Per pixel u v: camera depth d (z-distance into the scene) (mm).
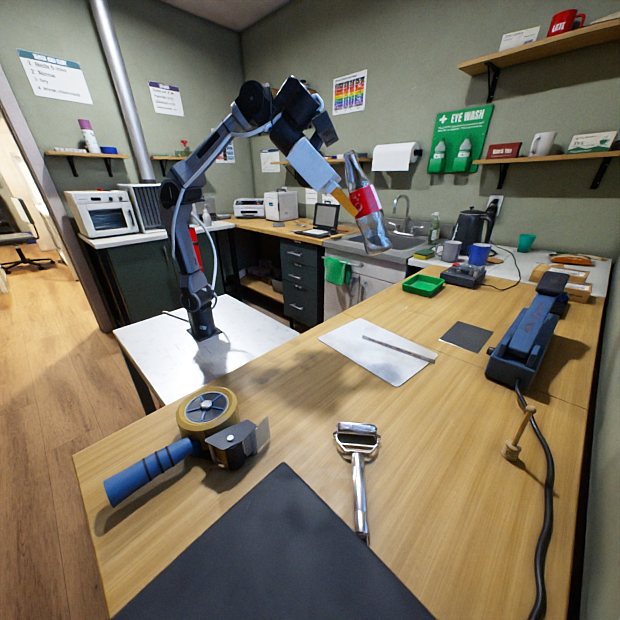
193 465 447
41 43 1835
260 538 236
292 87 508
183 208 696
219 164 2815
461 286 1112
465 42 1528
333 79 2099
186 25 2309
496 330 807
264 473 434
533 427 500
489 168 1618
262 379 631
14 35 1758
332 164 2346
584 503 442
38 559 1091
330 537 236
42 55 1849
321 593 207
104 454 469
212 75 2535
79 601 985
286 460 453
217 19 2386
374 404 559
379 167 1934
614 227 1372
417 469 437
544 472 434
